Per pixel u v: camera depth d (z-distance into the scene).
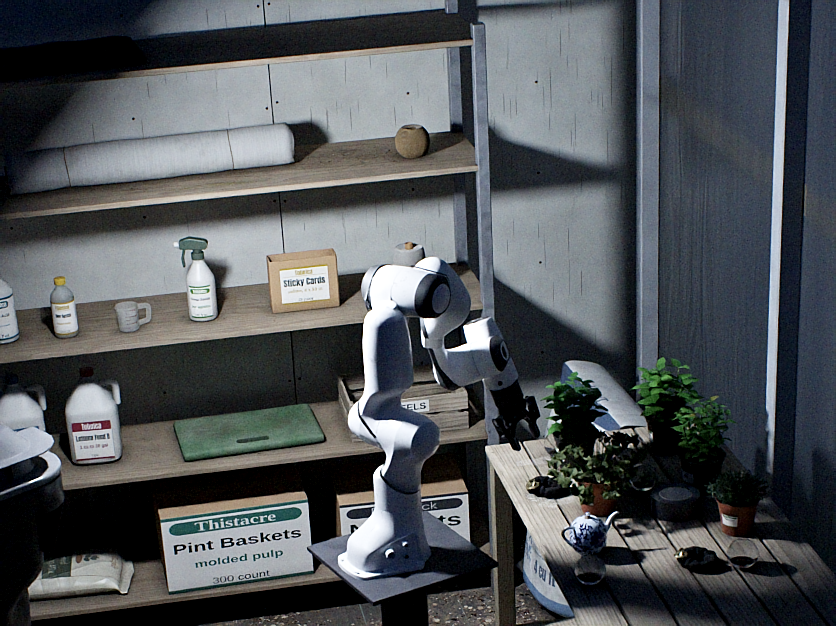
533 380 6.186
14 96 5.522
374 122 5.738
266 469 5.972
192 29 5.530
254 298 5.711
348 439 5.757
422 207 5.876
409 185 5.840
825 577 4.369
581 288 6.081
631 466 4.627
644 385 4.937
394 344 4.280
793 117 4.628
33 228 5.693
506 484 4.911
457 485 5.883
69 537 6.134
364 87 5.689
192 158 5.387
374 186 5.822
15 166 5.301
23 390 5.616
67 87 5.537
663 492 4.724
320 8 5.569
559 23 5.710
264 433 5.759
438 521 4.716
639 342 6.147
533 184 5.908
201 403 6.020
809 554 4.474
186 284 5.526
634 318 6.157
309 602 6.000
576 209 5.966
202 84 5.601
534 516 4.732
